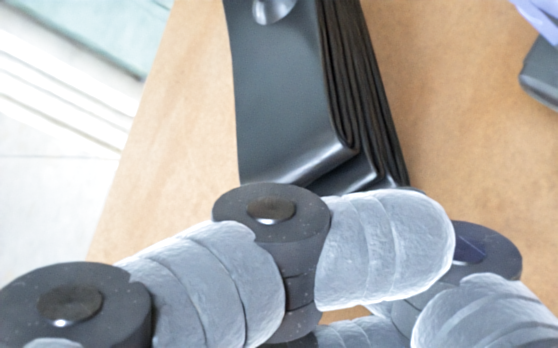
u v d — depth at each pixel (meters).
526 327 0.145
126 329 0.118
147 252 0.137
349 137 0.303
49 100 1.566
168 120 0.459
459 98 0.324
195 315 0.129
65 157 2.431
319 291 0.149
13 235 2.465
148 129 0.469
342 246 0.148
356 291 0.151
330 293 0.149
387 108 0.345
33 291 0.124
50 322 0.118
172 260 0.133
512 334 0.143
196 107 0.445
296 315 0.149
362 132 0.315
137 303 0.123
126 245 0.443
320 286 0.148
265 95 0.333
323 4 0.352
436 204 0.159
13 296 0.123
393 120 0.343
